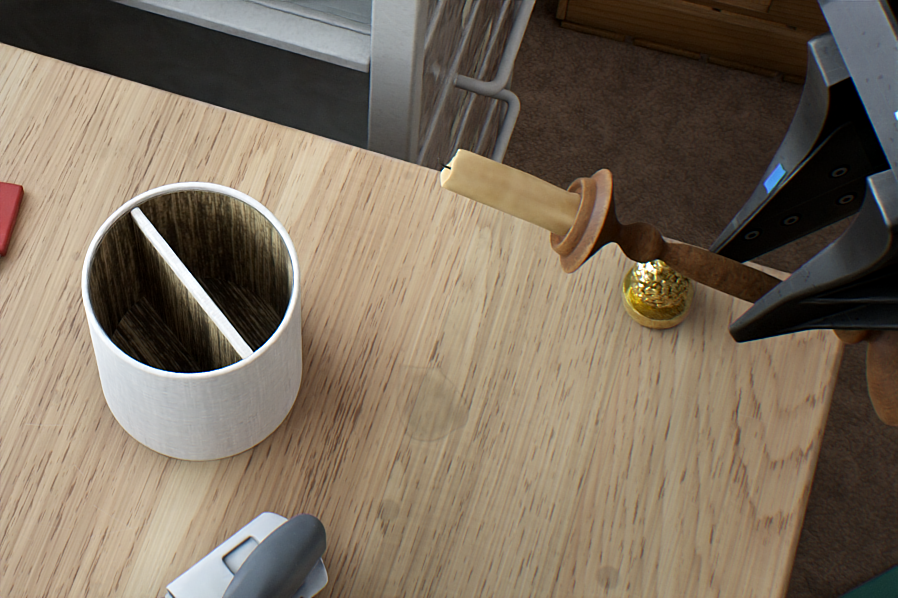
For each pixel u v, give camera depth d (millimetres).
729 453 1081
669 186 2004
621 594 1046
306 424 1109
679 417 1094
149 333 1140
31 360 1142
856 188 758
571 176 2019
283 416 1107
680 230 1978
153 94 1227
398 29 1260
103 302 1100
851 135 724
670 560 1054
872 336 771
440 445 1096
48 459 1110
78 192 1196
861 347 1900
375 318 1138
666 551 1056
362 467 1093
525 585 1053
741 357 1109
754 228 766
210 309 1037
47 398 1129
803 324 763
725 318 1121
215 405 1043
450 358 1122
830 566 1796
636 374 1108
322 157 1195
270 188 1187
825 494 1830
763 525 1059
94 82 1235
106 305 1109
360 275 1153
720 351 1111
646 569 1052
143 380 1030
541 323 1129
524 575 1056
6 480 1106
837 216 774
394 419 1106
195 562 1074
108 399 1110
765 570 1047
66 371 1137
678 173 2011
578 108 2058
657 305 1104
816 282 724
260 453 1102
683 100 2053
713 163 2013
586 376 1110
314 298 1148
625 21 2059
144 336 1139
